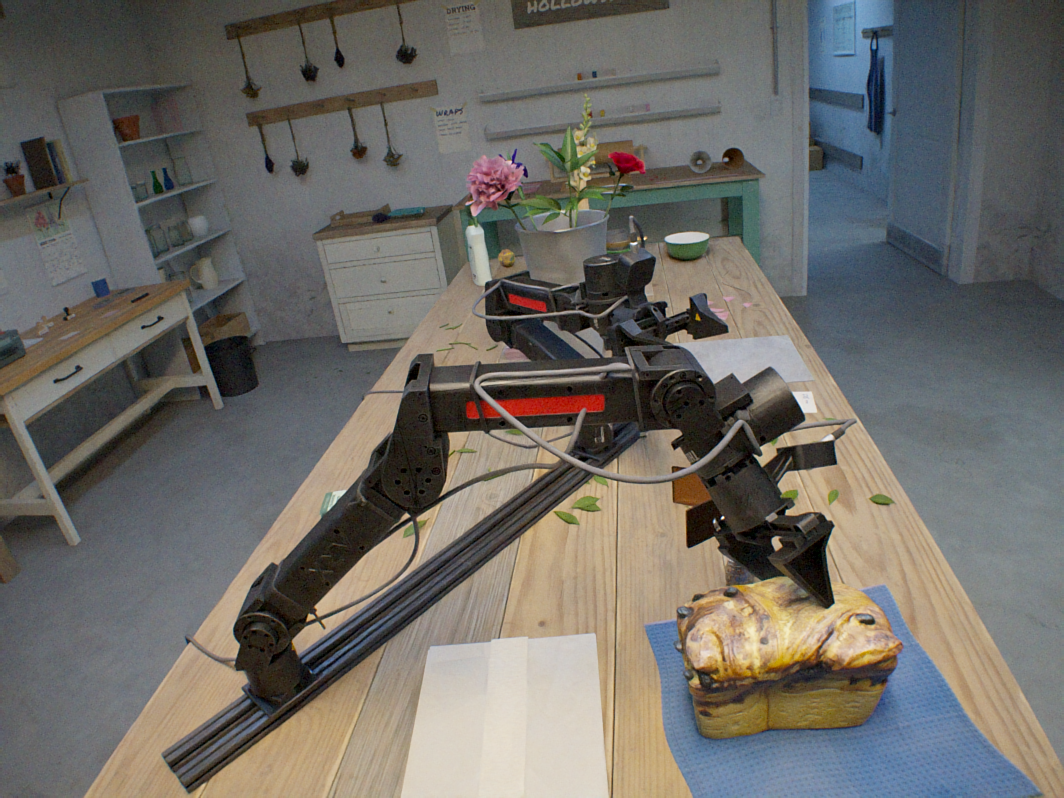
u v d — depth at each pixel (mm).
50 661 2130
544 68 3952
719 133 3991
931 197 4363
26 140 3226
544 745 664
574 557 944
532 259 1396
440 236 4087
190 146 4344
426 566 941
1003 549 2024
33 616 2361
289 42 4043
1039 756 565
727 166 3821
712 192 3590
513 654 780
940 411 2830
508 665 766
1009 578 1909
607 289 953
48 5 3340
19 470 3113
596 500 1057
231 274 4720
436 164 4279
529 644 793
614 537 972
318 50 4047
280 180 4440
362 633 860
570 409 607
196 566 2548
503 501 1094
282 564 702
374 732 716
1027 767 558
